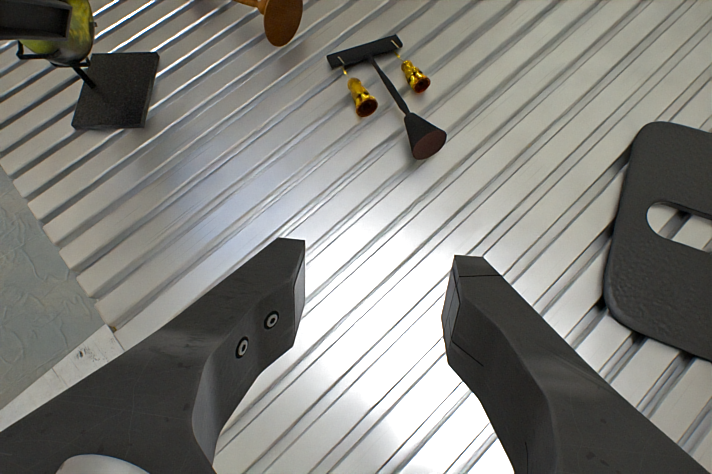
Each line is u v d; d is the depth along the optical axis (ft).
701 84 1.340
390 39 1.379
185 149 1.291
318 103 1.329
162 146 1.294
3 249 4.084
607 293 1.046
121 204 1.269
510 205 1.170
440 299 1.081
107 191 1.242
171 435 0.234
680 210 1.184
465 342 0.364
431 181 1.208
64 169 1.283
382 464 0.947
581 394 0.271
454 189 1.196
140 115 1.308
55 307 3.843
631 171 1.166
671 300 1.030
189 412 0.247
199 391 0.265
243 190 1.224
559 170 1.248
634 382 0.988
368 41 1.416
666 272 1.055
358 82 1.306
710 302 1.024
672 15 1.451
